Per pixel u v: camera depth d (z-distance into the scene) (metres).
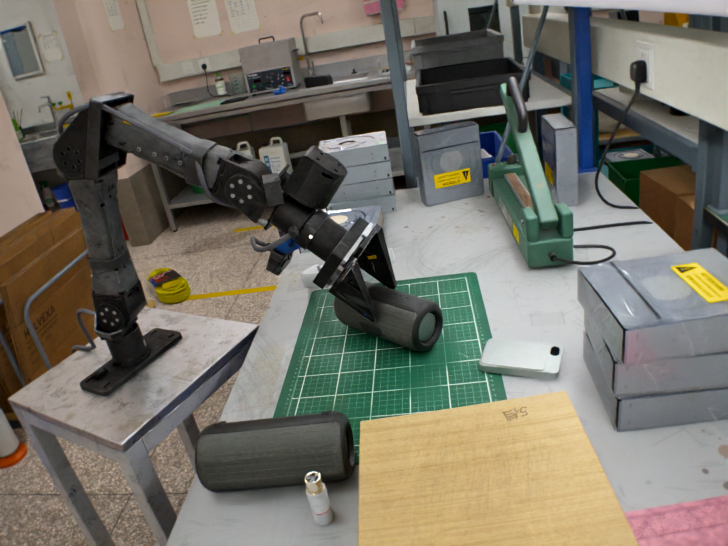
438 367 0.775
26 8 4.045
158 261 3.518
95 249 0.859
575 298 0.877
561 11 3.741
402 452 0.550
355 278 0.765
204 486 0.606
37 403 0.906
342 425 0.596
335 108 3.631
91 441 0.829
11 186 2.548
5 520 1.653
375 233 0.829
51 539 1.561
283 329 0.949
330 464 0.579
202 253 3.509
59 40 4.138
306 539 0.553
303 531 0.563
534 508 0.458
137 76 3.900
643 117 1.390
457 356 0.791
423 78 1.825
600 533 0.422
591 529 0.427
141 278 3.309
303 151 4.209
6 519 1.657
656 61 0.982
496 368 0.736
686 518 0.486
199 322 1.077
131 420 0.825
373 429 0.589
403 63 2.209
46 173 4.625
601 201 1.216
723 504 0.490
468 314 0.886
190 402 0.894
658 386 0.584
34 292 1.985
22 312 1.919
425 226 1.256
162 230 4.043
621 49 1.148
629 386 0.589
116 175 0.847
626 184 1.682
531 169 1.009
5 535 1.594
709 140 1.039
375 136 1.396
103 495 1.706
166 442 1.903
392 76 1.424
